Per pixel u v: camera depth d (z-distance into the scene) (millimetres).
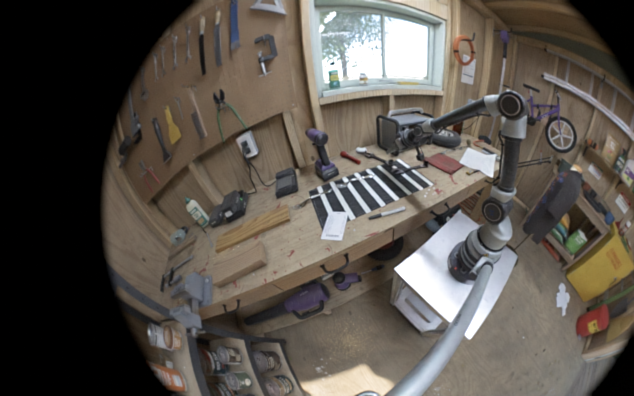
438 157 831
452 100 1011
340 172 751
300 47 431
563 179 564
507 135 235
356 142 989
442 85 895
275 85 447
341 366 744
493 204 330
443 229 670
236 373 246
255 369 358
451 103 1028
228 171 617
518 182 1723
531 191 1601
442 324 955
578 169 460
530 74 849
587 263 630
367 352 835
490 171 759
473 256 419
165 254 336
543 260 1169
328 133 850
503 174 292
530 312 837
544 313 770
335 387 609
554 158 1117
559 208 595
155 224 269
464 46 741
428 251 599
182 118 218
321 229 516
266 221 517
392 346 867
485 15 454
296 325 939
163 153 200
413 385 76
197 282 270
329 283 1052
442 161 803
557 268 1046
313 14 289
